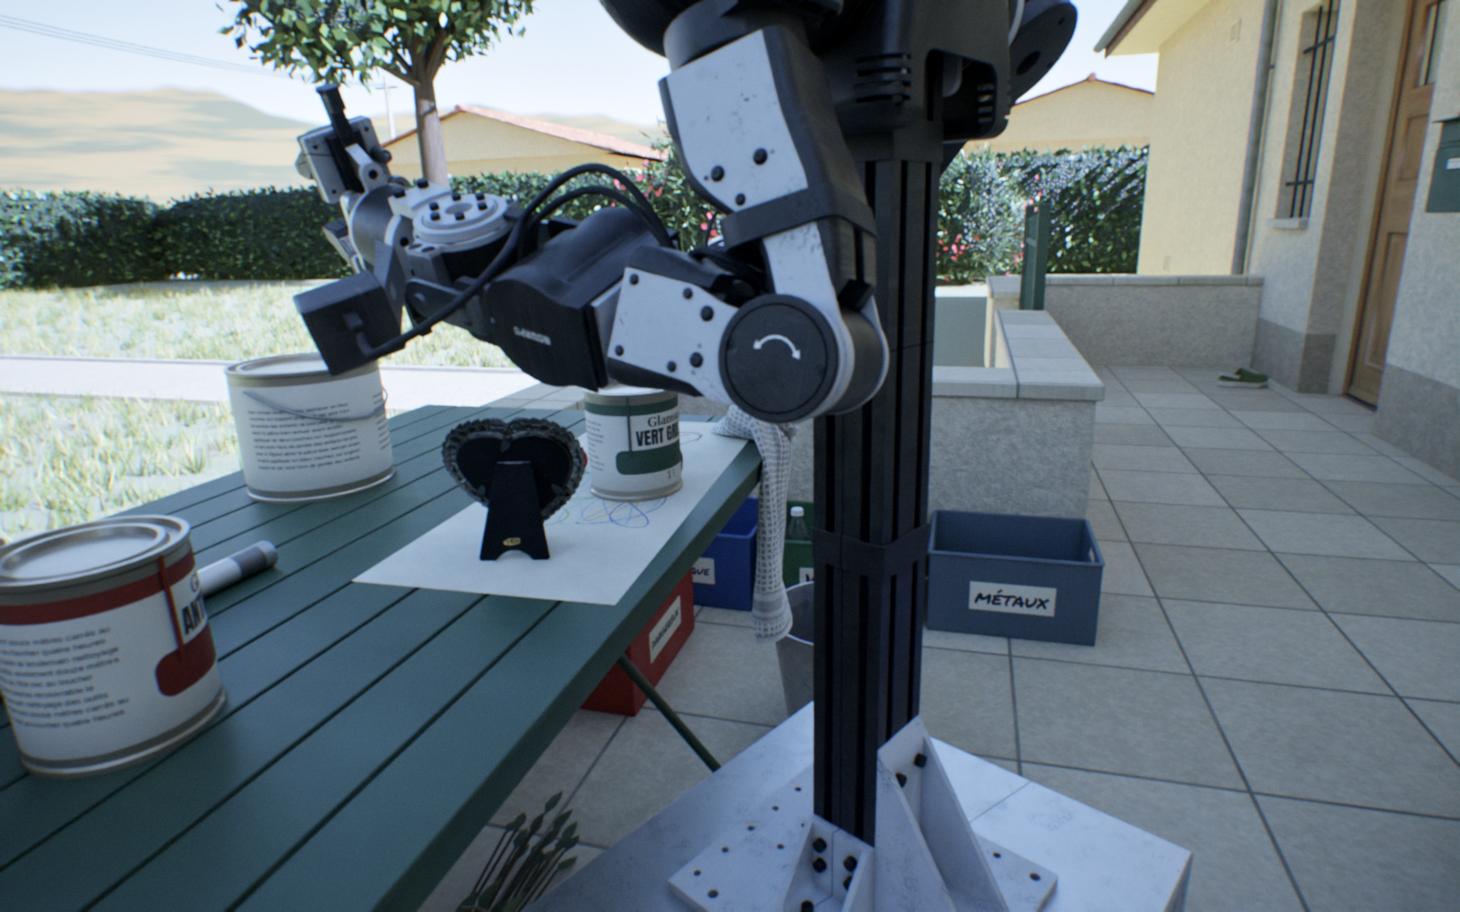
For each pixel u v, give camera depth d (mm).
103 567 458
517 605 669
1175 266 7330
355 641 615
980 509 2247
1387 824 1347
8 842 414
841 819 636
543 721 533
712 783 813
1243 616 2060
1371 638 1934
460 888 1274
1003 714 1687
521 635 621
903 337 529
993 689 1778
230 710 529
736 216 359
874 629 573
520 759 506
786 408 350
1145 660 1873
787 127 350
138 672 470
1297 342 4545
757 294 416
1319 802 1404
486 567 744
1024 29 555
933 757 629
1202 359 5333
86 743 461
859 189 388
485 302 416
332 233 578
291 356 1024
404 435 1230
